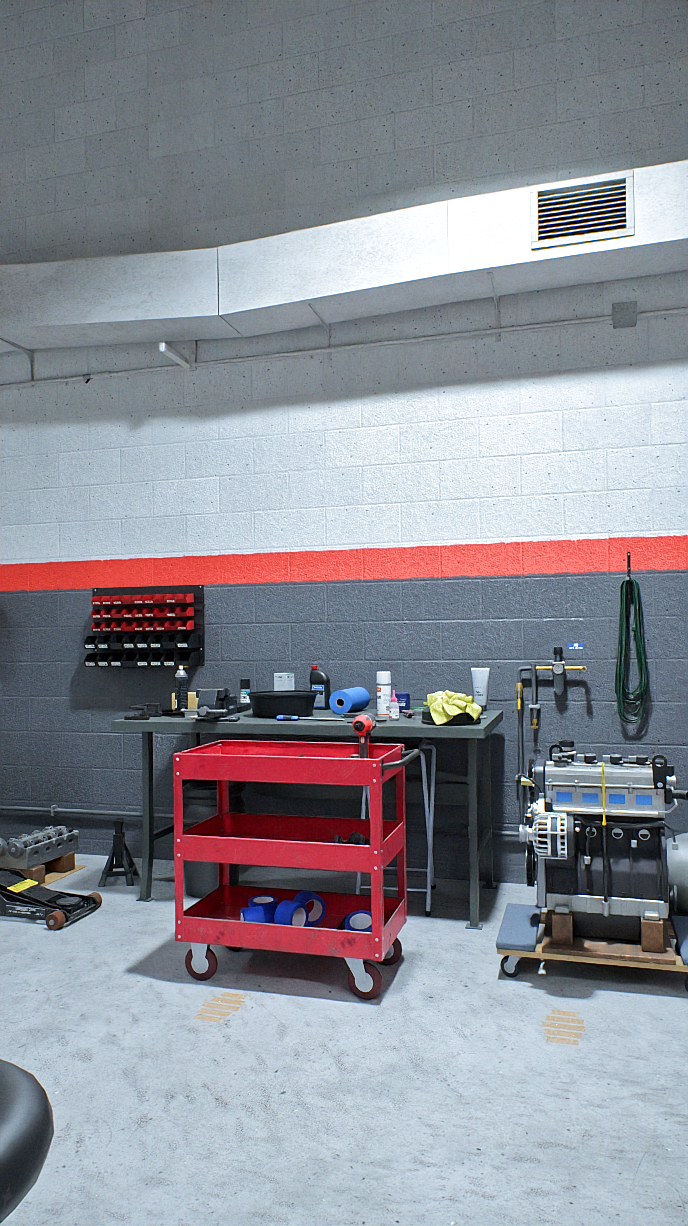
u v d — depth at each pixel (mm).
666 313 4027
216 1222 1808
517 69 4258
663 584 4038
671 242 3664
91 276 4468
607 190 3837
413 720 3749
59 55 5006
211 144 4725
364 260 4042
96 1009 2852
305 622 4539
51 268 4532
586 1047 2546
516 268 3886
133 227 4857
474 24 4321
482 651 4274
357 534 4464
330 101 4532
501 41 4282
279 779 2950
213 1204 1866
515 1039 2602
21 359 5058
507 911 3368
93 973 3158
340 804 4474
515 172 4255
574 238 3751
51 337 4730
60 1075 2425
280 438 4591
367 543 4448
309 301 4157
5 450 5082
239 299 4234
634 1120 2164
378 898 2844
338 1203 1863
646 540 4061
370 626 4439
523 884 4201
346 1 4513
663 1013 2766
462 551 4308
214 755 3020
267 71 4636
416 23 4406
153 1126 2166
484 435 4283
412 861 4362
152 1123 2179
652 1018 2731
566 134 4187
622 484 4095
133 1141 2103
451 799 4200
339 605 4487
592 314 4143
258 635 4614
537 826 2883
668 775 3133
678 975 3069
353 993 2950
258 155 4645
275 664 4585
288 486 4575
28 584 5027
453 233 3916
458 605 4310
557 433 4183
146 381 4823
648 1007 2811
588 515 4137
